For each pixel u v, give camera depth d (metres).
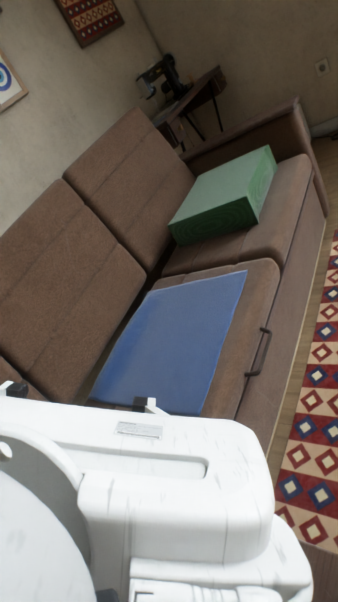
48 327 1.143
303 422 1.023
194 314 1.068
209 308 1.040
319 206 1.477
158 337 1.108
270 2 1.924
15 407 0.151
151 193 1.542
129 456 0.127
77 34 1.904
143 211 1.494
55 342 1.146
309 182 1.346
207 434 0.144
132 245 1.420
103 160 1.425
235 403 0.809
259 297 0.946
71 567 0.069
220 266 1.207
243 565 0.092
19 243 1.144
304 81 2.125
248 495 0.103
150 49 2.409
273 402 1.018
